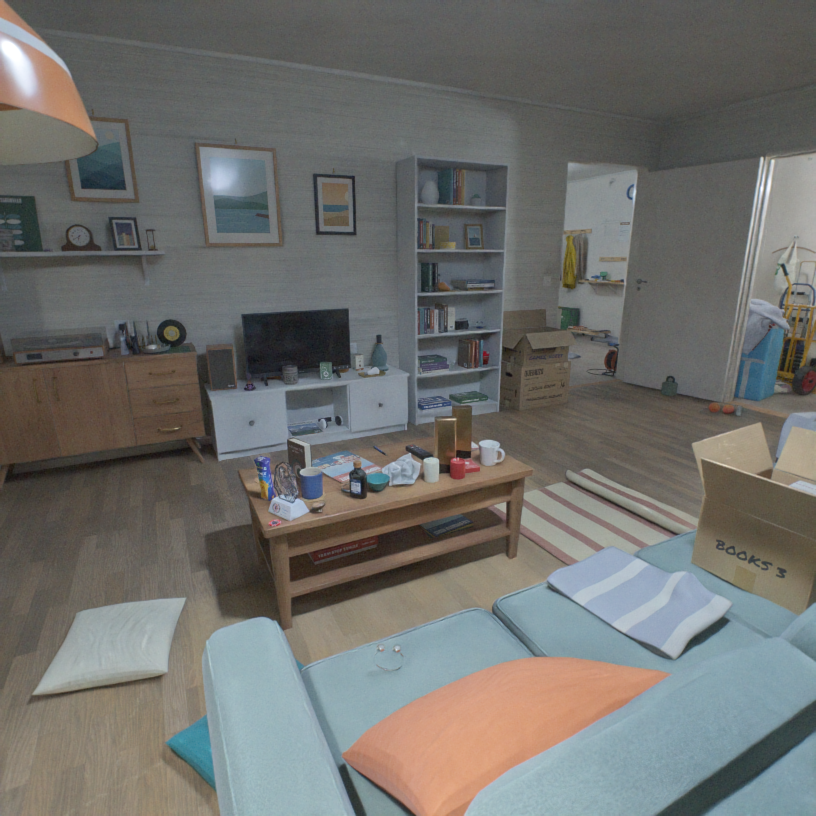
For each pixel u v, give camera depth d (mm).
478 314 4357
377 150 3661
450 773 576
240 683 839
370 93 3537
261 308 3588
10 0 2385
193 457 3414
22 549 2327
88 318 3142
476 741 613
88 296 3112
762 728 508
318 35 2866
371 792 833
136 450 3449
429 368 3993
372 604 1952
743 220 4166
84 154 314
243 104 3214
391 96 3605
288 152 3404
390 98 3606
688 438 3697
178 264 3287
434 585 2063
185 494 2876
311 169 3496
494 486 2092
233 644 925
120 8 2503
